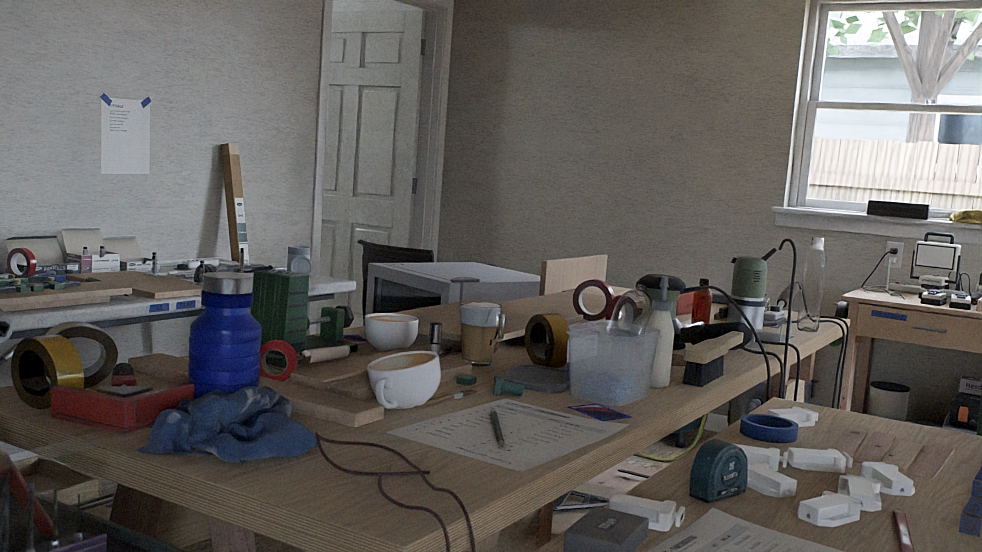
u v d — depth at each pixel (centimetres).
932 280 387.4
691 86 462.9
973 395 384.8
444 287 287.1
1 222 321.3
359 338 187.3
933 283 387.2
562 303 253.6
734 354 200.1
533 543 117.5
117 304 274.1
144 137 366.1
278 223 434.2
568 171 500.4
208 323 126.6
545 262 274.8
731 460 125.6
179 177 382.9
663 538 111.5
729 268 458.9
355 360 158.5
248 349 128.0
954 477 144.3
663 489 128.9
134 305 277.6
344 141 559.5
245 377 128.2
